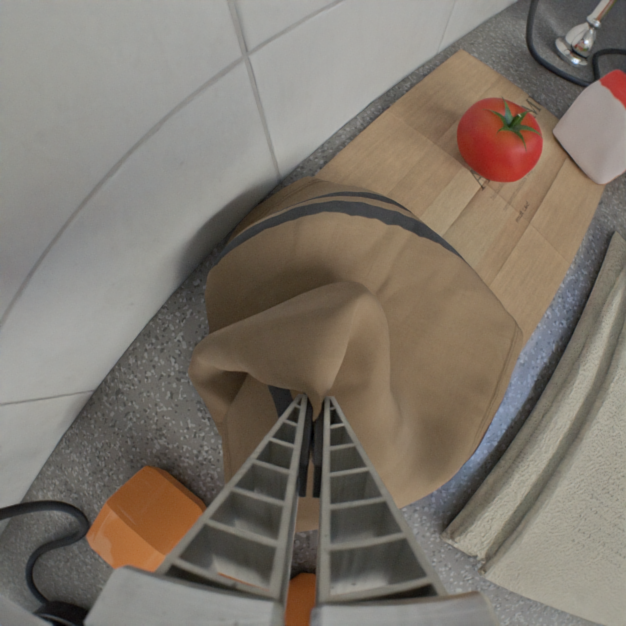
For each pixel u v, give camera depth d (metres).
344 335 0.104
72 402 0.163
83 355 0.146
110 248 0.115
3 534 0.162
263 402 0.122
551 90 0.202
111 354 0.171
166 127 0.095
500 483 0.146
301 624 0.107
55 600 0.152
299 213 0.139
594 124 0.155
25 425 0.130
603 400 0.143
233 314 0.154
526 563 0.130
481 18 0.207
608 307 0.156
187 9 0.063
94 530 0.110
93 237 0.103
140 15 0.055
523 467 0.146
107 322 0.147
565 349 0.171
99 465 0.171
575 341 0.161
